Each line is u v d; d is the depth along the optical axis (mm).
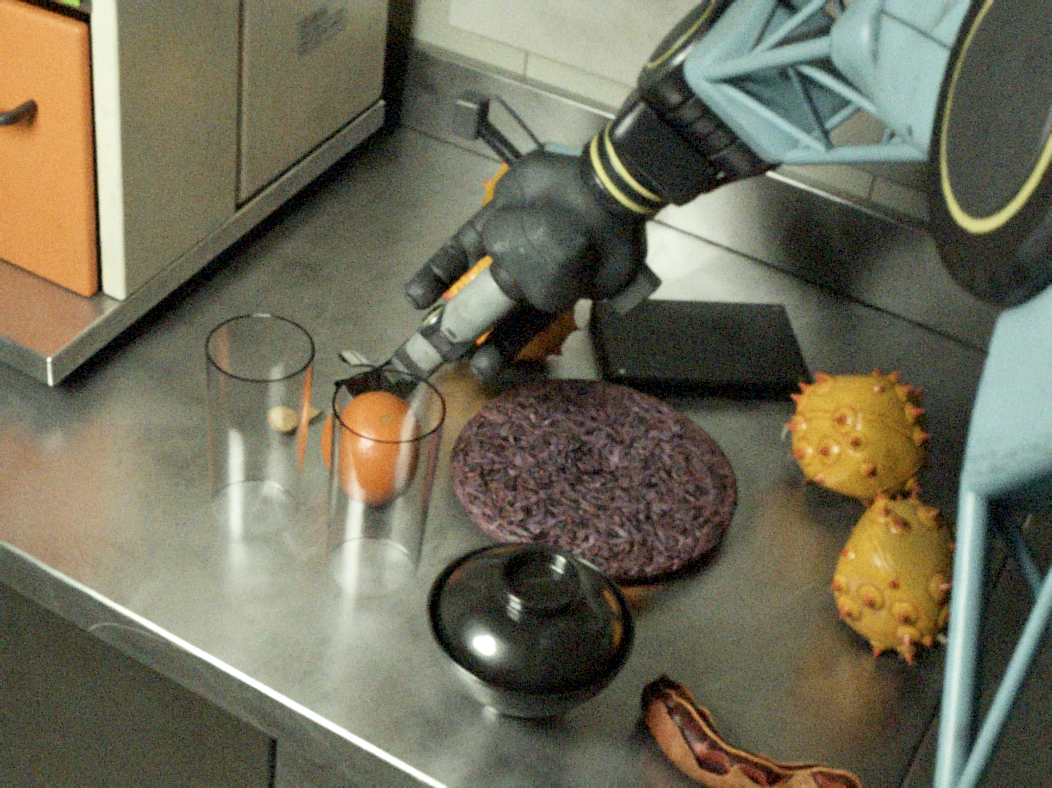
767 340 1168
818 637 981
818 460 1044
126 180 1096
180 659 995
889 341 1195
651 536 1012
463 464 1066
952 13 507
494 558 923
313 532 1054
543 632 879
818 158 744
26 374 1174
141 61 1051
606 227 942
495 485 1048
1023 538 444
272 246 1287
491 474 1055
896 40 551
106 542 1049
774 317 1188
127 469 1099
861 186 1191
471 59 1346
